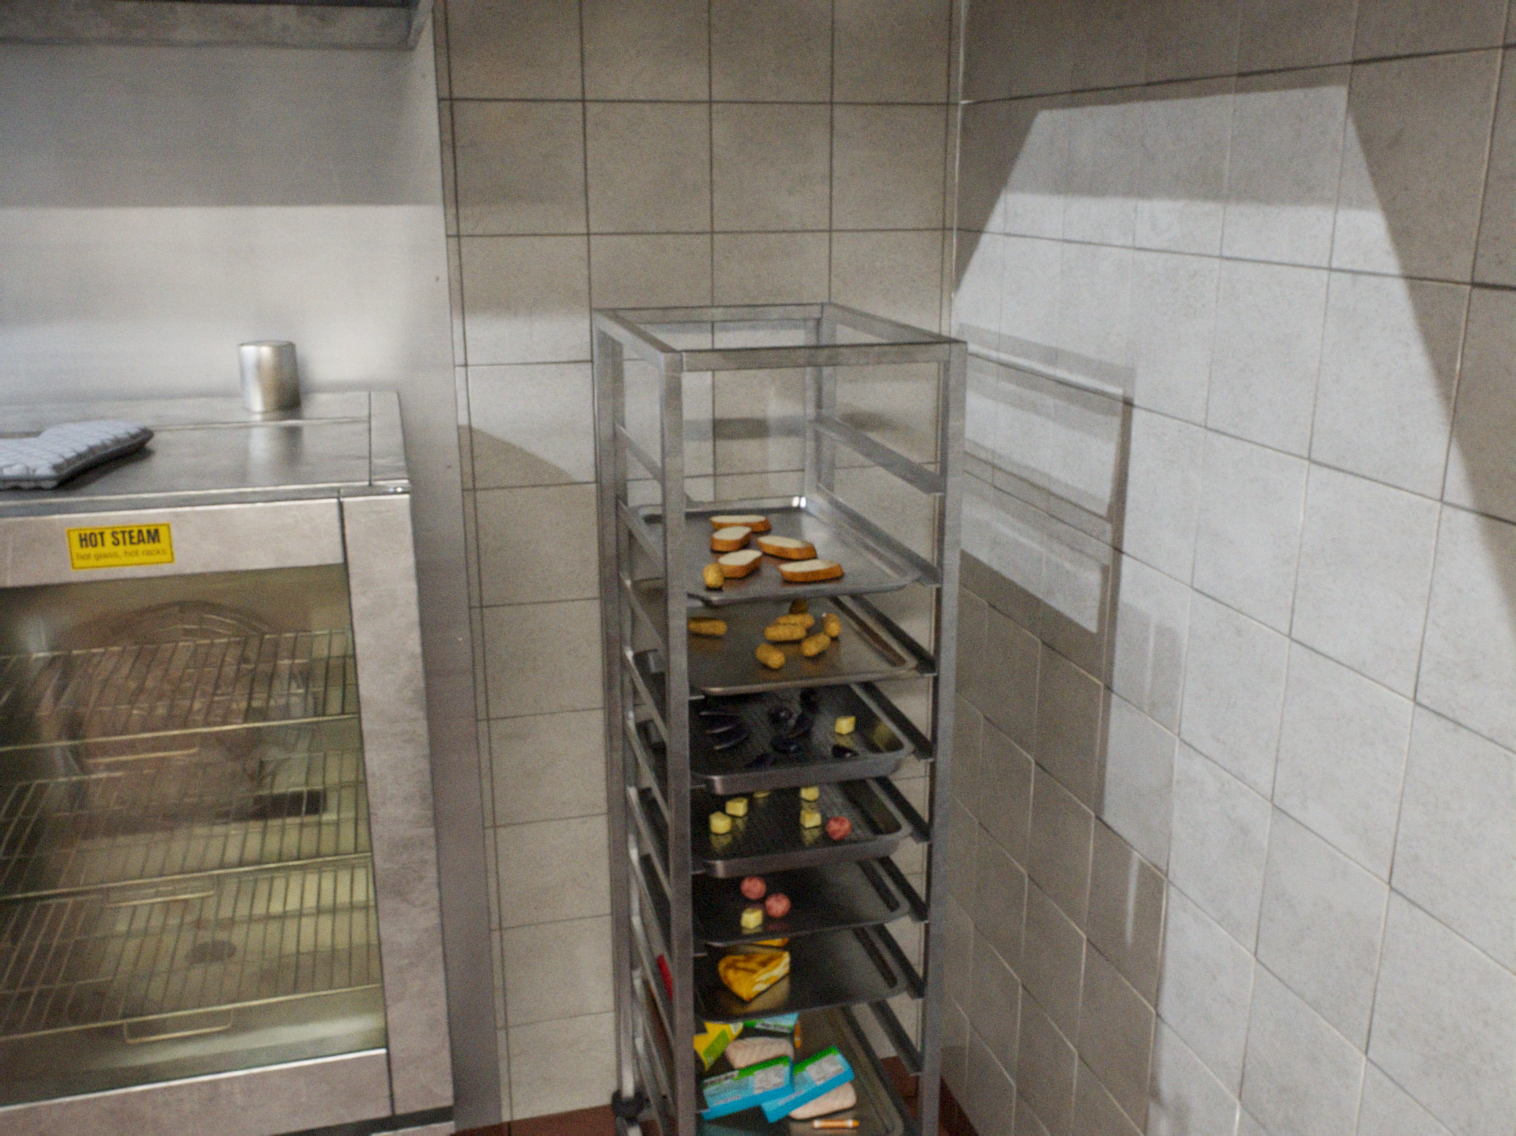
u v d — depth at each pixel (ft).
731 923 6.656
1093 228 6.376
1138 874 6.415
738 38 7.325
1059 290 6.746
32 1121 5.235
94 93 6.632
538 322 7.450
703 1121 7.165
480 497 7.618
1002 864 7.911
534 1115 8.738
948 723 6.310
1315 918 5.161
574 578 7.877
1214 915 5.823
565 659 7.992
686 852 6.142
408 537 5.015
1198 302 5.603
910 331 6.259
